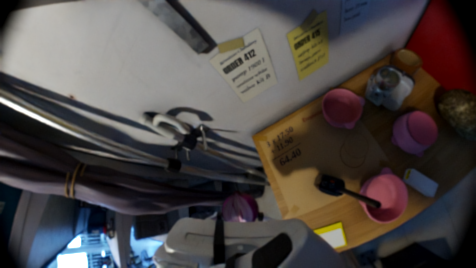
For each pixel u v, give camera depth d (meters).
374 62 0.252
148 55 0.138
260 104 0.328
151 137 0.307
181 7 0.100
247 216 0.178
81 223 0.592
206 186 0.825
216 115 0.317
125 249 0.214
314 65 0.239
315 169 0.297
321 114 0.328
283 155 0.364
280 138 0.387
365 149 0.226
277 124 0.408
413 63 0.134
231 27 0.143
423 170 0.105
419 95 0.133
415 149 0.121
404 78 0.141
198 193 0.456
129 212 0.217
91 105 0.150
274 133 0.404
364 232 0.161
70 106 0.123
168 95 0.216
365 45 0.190
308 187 0.292
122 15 0.077
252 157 0.767
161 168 0.502
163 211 0.303
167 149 0.389
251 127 0.426
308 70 0.251
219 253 0.087
